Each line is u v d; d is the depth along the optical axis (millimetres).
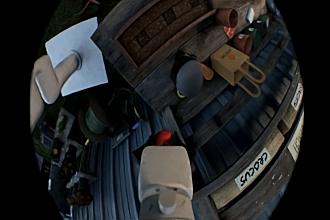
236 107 438
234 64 407
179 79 356
